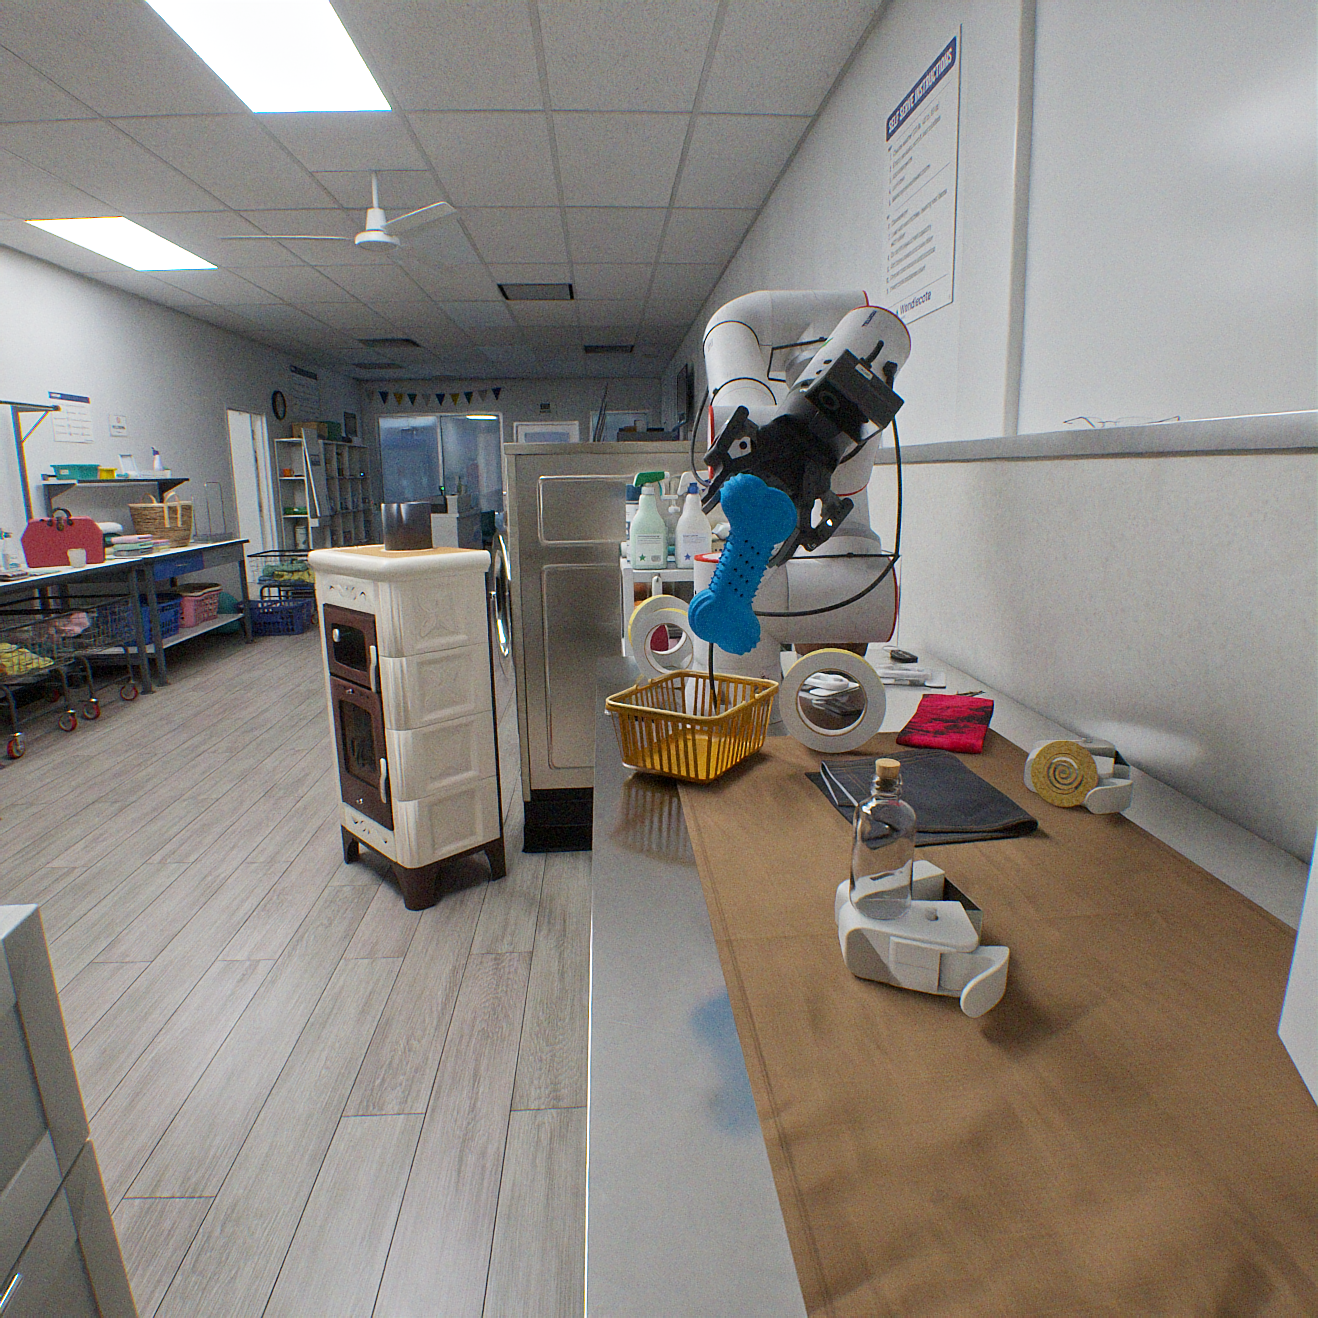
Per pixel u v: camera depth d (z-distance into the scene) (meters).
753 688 0.949
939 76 2.099
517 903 2.526
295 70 2.786
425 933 2.358
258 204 4.188
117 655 5.214
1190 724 0.798
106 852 2.866
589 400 12.318
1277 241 1.060
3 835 2.996
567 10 2.479
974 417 1.934
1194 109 1.197
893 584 1.028
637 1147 0.385
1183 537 0.801
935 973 0.489
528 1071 1.796
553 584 2.710
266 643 6.619
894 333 0.785
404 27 2.547
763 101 3.140
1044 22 1.595
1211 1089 0.408
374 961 2.217
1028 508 1.105
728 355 1.015
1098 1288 0.305
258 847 2.915
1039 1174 0.362
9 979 0.967
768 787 0.837
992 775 0.859
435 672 2.416
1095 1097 0.407
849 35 2.640
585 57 2.779
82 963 2.185
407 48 2.680
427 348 9.158
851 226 2.922
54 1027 1.057
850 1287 0.311
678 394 8.780
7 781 3.556
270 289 6.097
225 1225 1.393
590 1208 0.351
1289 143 1.027
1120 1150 0.373
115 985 2.090
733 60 2.813
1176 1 1.214
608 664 1.397
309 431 8.963
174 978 2.127
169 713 4.627
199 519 7.101
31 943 1.022
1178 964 0.518
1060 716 1.039
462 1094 1.725
